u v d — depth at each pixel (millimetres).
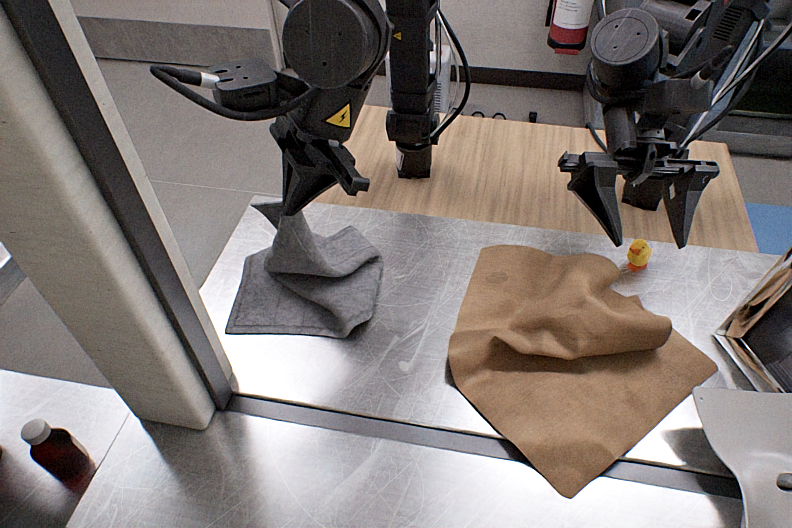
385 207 883
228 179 2062
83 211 326
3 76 263
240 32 2485
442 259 667
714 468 487
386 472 490
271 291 634
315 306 618
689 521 457
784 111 2088
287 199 532
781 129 2012
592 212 571
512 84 2482
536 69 2416
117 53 2689
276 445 509
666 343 571
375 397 541
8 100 269
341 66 390
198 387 492
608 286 633
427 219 716
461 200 891
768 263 653
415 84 775
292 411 537
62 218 325
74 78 297
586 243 681
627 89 560
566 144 991
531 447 491
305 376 559
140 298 391
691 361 555
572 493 473
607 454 482
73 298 388
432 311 613
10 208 327
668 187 590
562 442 490
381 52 433
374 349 580
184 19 2492
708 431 477
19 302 1670
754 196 1942
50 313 1639
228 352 580
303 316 608
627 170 566
